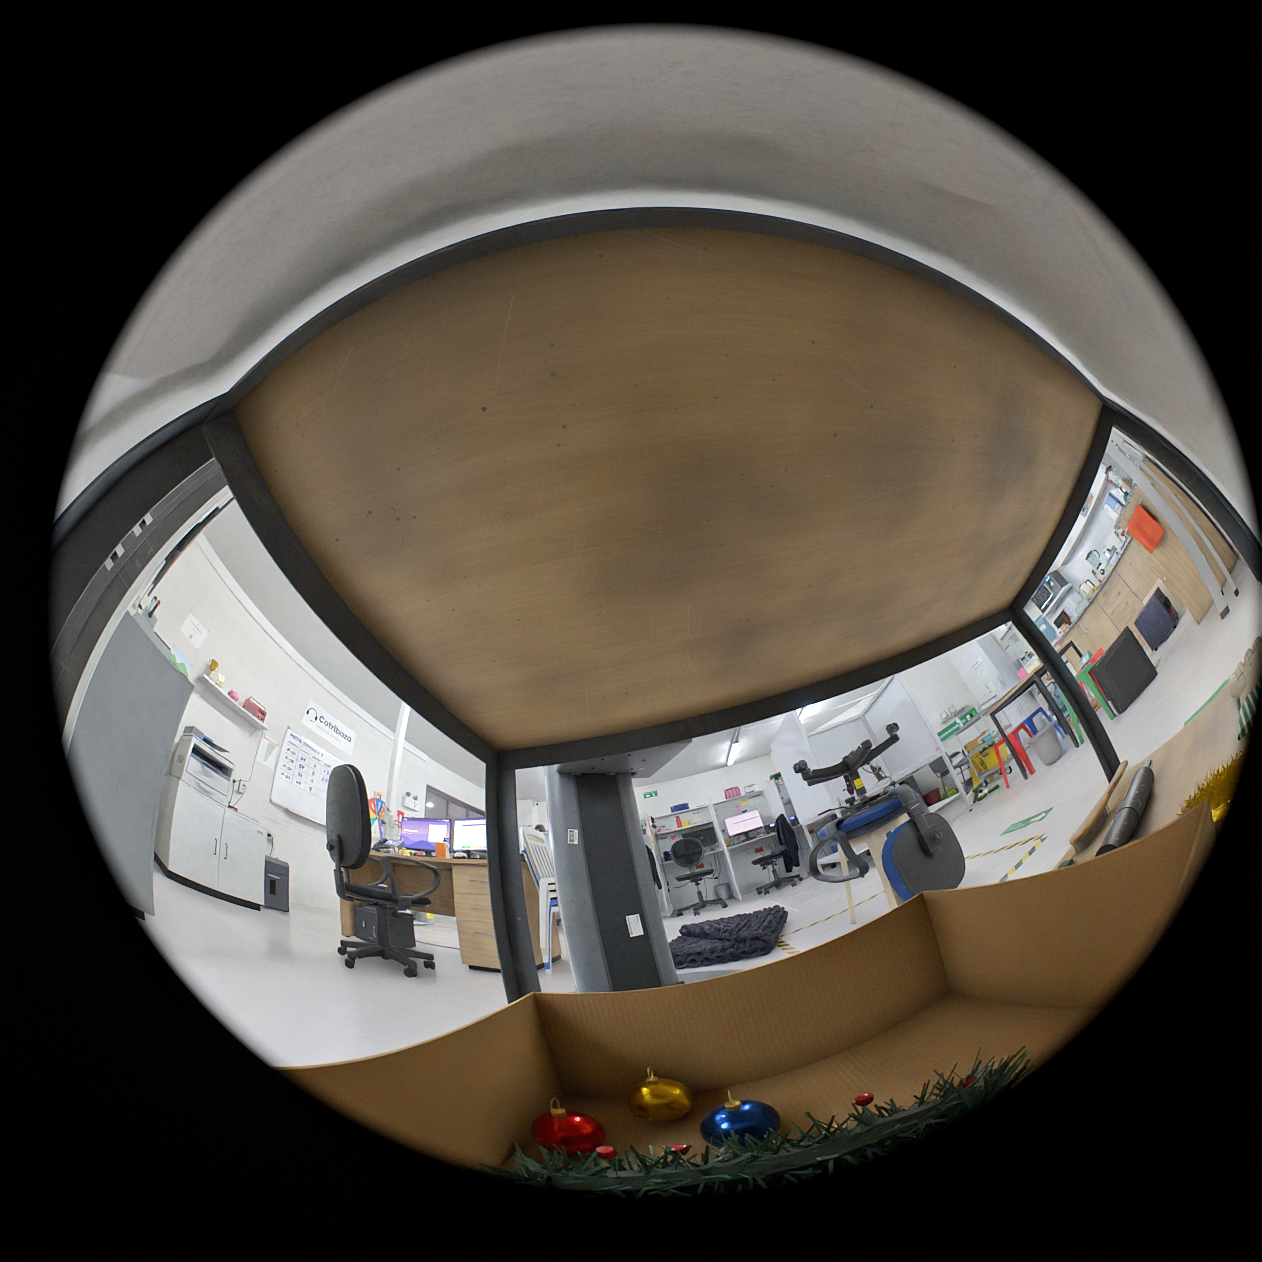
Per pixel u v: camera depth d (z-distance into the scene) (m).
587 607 0.304
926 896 0.211
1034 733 1.776
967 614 0.508
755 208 0.108
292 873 1.221
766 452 0.227
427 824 2.026
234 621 1.508
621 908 0.571
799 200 0.086
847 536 0.302
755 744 6.033
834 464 0.242
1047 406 0.192
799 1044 0.121
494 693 0.371
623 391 0.181
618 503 0.238
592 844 0.669
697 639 0.369
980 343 0.153
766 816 4.263
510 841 0.388
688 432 0.208
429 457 0.179
